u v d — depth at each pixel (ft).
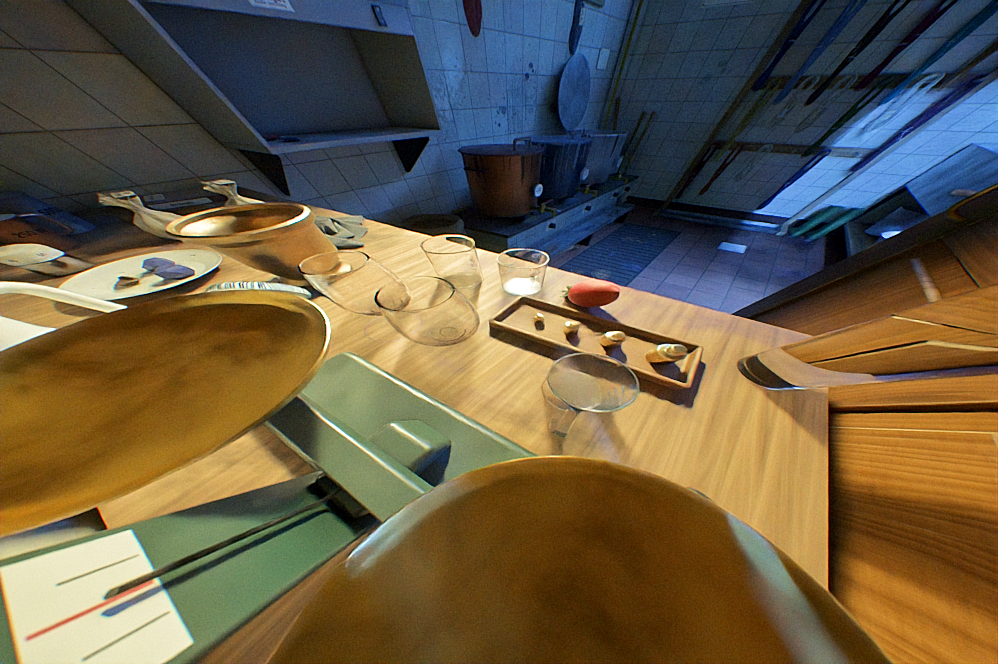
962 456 0.645
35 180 1.853
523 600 0.249
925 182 4.931
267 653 0.422
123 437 0.369
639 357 0.859
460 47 3.210
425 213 4.586
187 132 2.182
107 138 1.941
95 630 0.176
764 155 5.920
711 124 6.132
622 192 7.308
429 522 0.286
